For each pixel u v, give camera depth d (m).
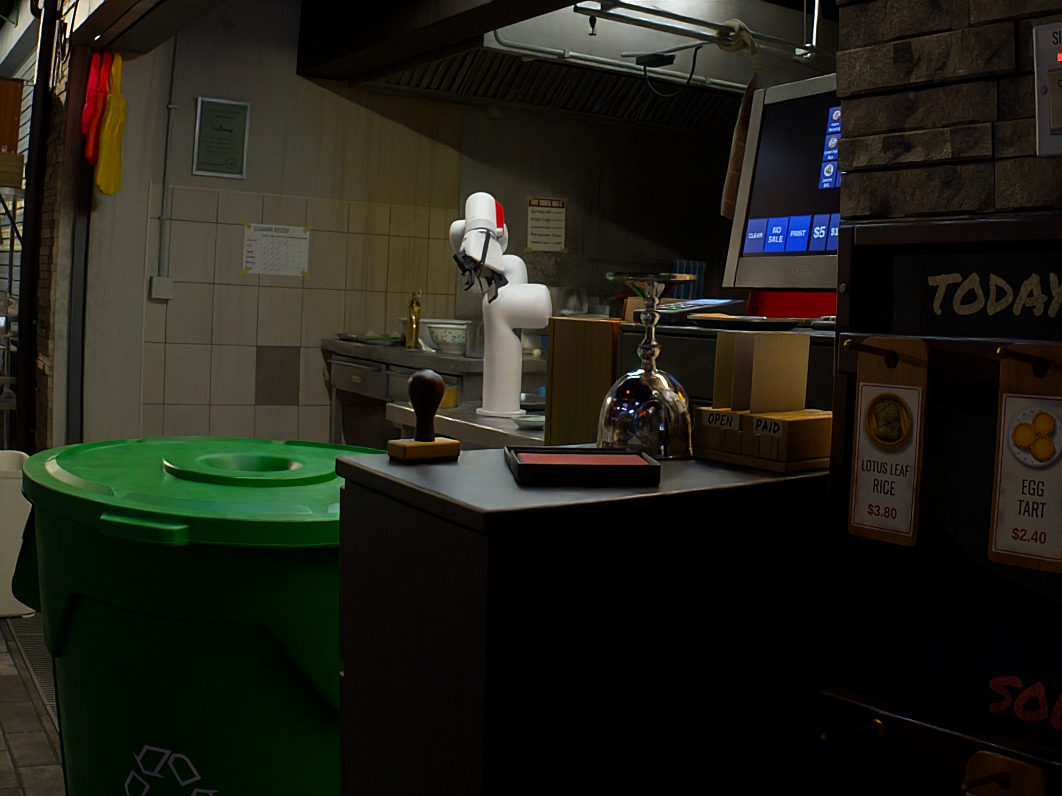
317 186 4.841
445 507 0.768
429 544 0.788
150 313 4.364
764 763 0.863
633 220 5.845
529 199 5.473
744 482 0.867
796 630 0.890
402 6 3.997
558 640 0.751
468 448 3.850
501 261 2.623
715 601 0.838
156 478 1.475
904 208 0.872
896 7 0.885
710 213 6.164
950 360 0.766
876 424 0.797
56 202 3.996
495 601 0.724
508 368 2.780
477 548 0.735
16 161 4.311
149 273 4.373
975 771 0.681
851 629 0.837
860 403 0.812
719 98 5.875
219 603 1.275
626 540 0.791
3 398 4.361
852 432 0.863
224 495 1.405
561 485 0.834
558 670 0.749
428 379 0.921
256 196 4.672
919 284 0.824
